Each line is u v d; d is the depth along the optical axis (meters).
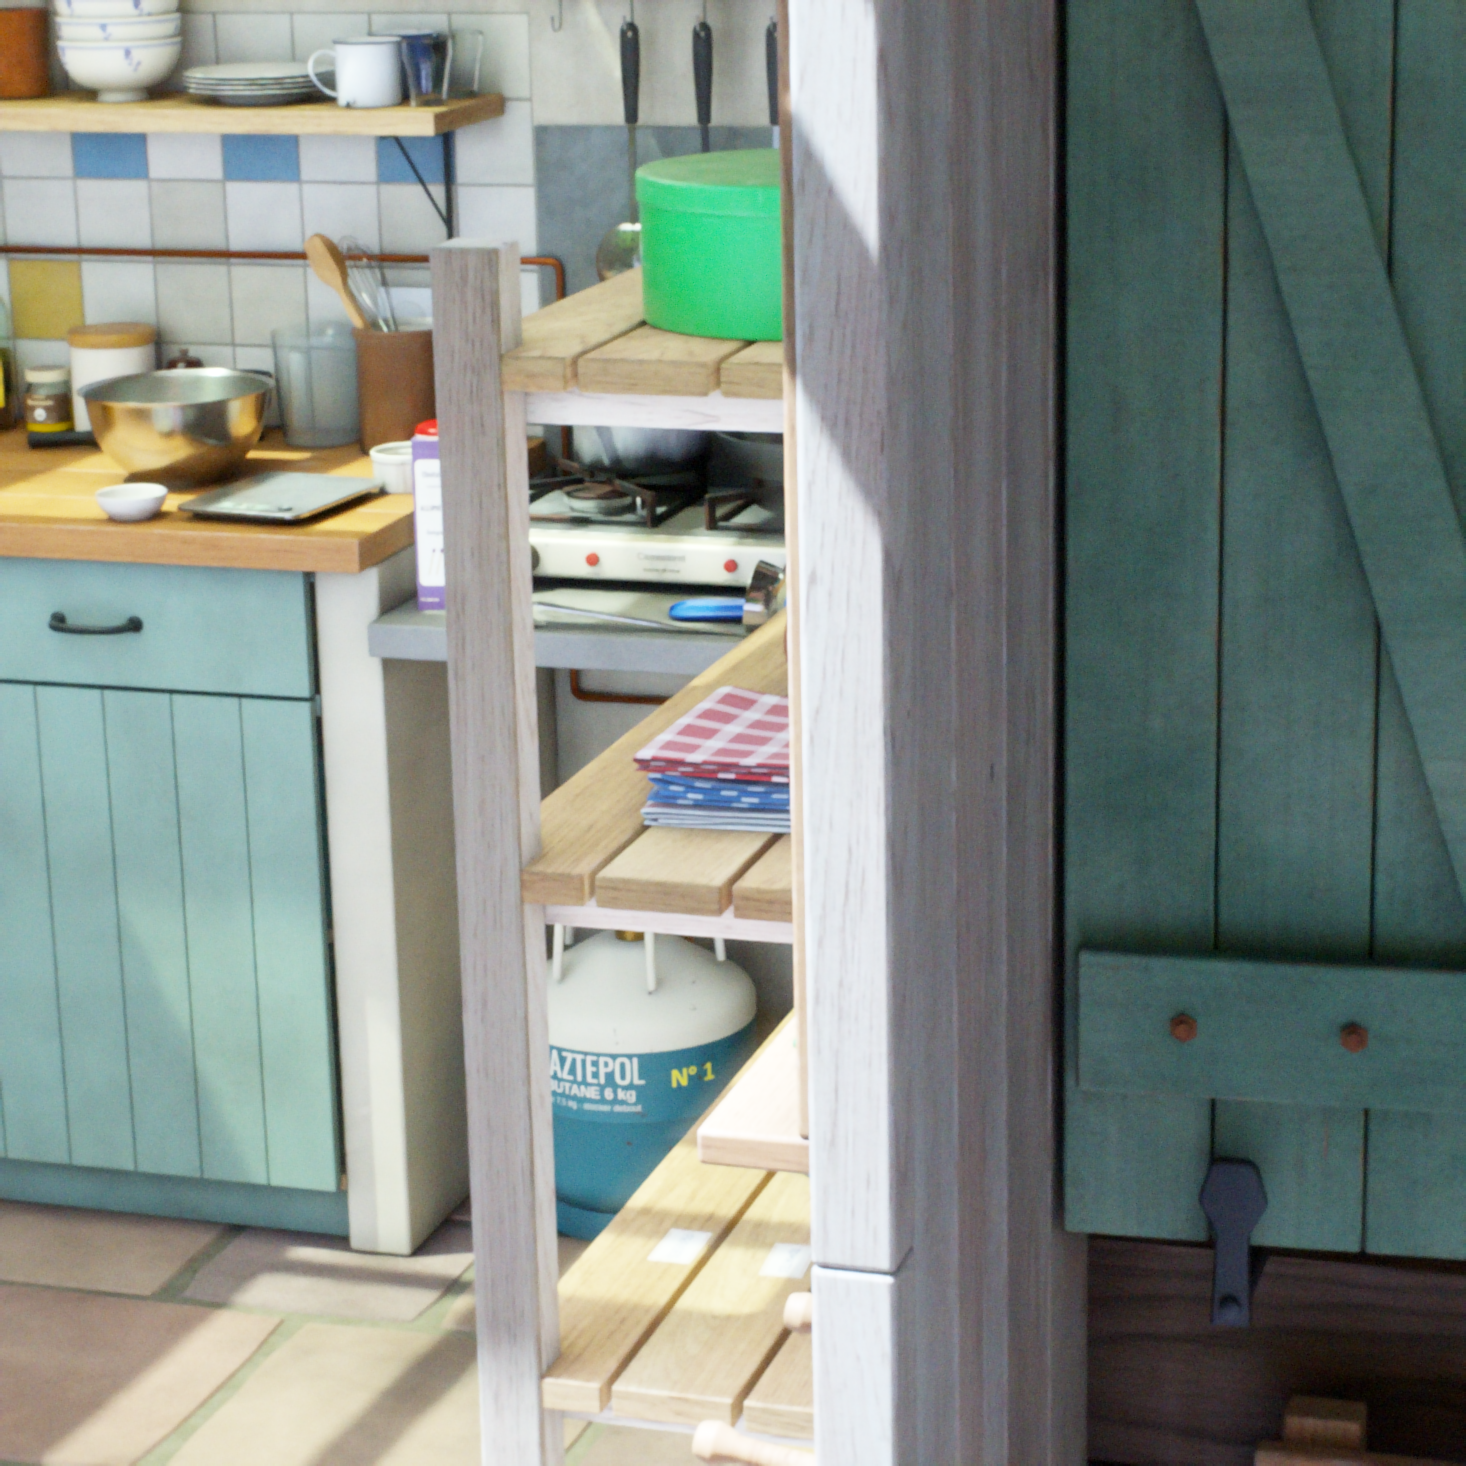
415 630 4.118
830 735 1.569
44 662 4.294
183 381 4.544
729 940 4.779
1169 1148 1.969
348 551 4.107
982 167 1.695
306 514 4.168
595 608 4.182
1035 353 1.827
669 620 4.118
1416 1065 1.907
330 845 4.270
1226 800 1.909
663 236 2.063
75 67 4.526
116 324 4.758
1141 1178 1.977
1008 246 1.756
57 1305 4.275
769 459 4.317
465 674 2.066
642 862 2.102
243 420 4.381
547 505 4.436
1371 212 1.811
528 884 2.092
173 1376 4.083
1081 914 1.945
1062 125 1.855
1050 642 1.906
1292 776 1.897
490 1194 2.151
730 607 4.125
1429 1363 2.062
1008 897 1.842
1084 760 1.921
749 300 2.033
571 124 4.548
